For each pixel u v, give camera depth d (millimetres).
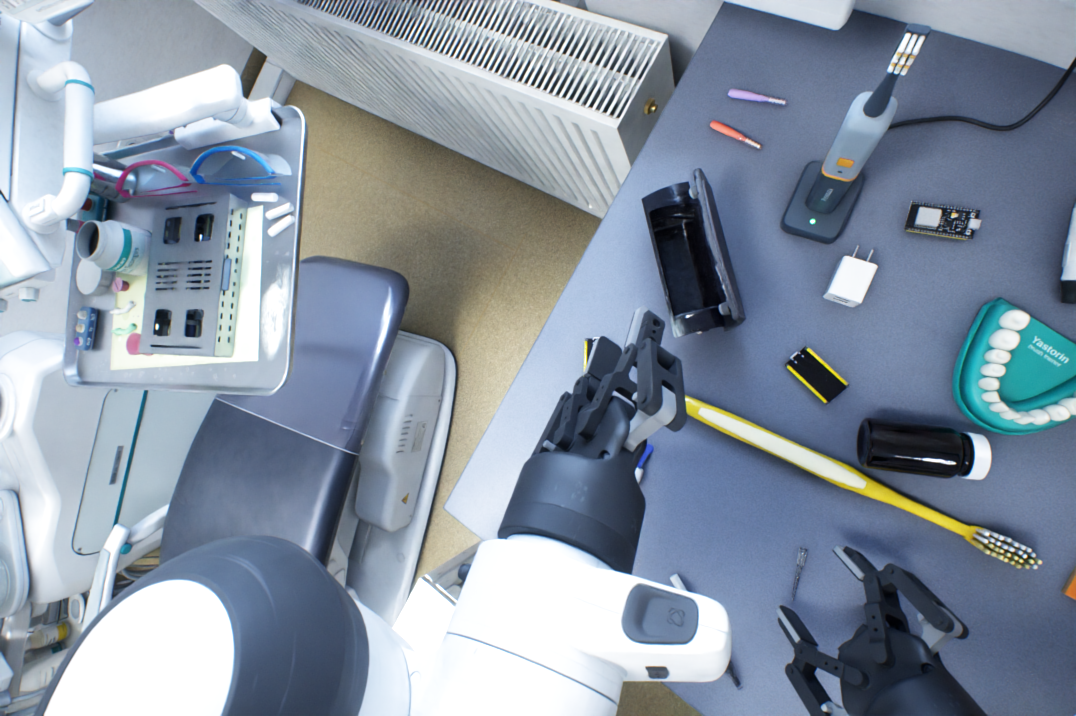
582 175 981
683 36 706
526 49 729
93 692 142
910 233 480
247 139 663
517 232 1457
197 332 668
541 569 228
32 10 467
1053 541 423
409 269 1583
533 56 755
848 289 470
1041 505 428
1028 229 447
